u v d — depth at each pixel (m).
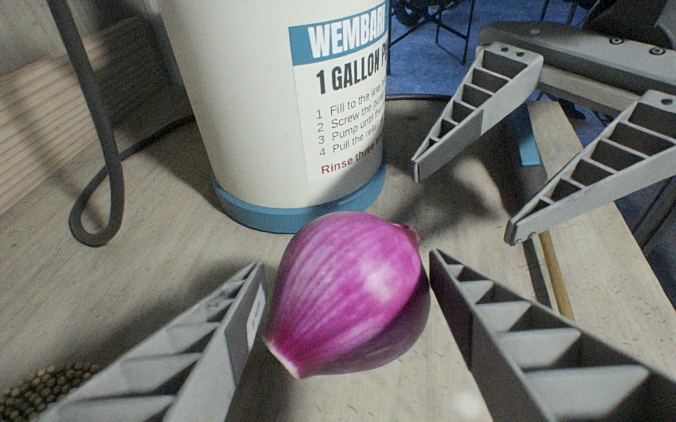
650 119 0.185
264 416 0.217
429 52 3.158
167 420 0.076
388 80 2.758
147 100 0.547
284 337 0.145
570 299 0.268
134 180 0.398
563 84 0.223
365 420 0.213
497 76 0.221
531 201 0.167
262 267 0.157
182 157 0.428
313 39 0.225
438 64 2.952
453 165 0.396
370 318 0.135
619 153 0.174
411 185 0.373
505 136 0.390
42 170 0.399
